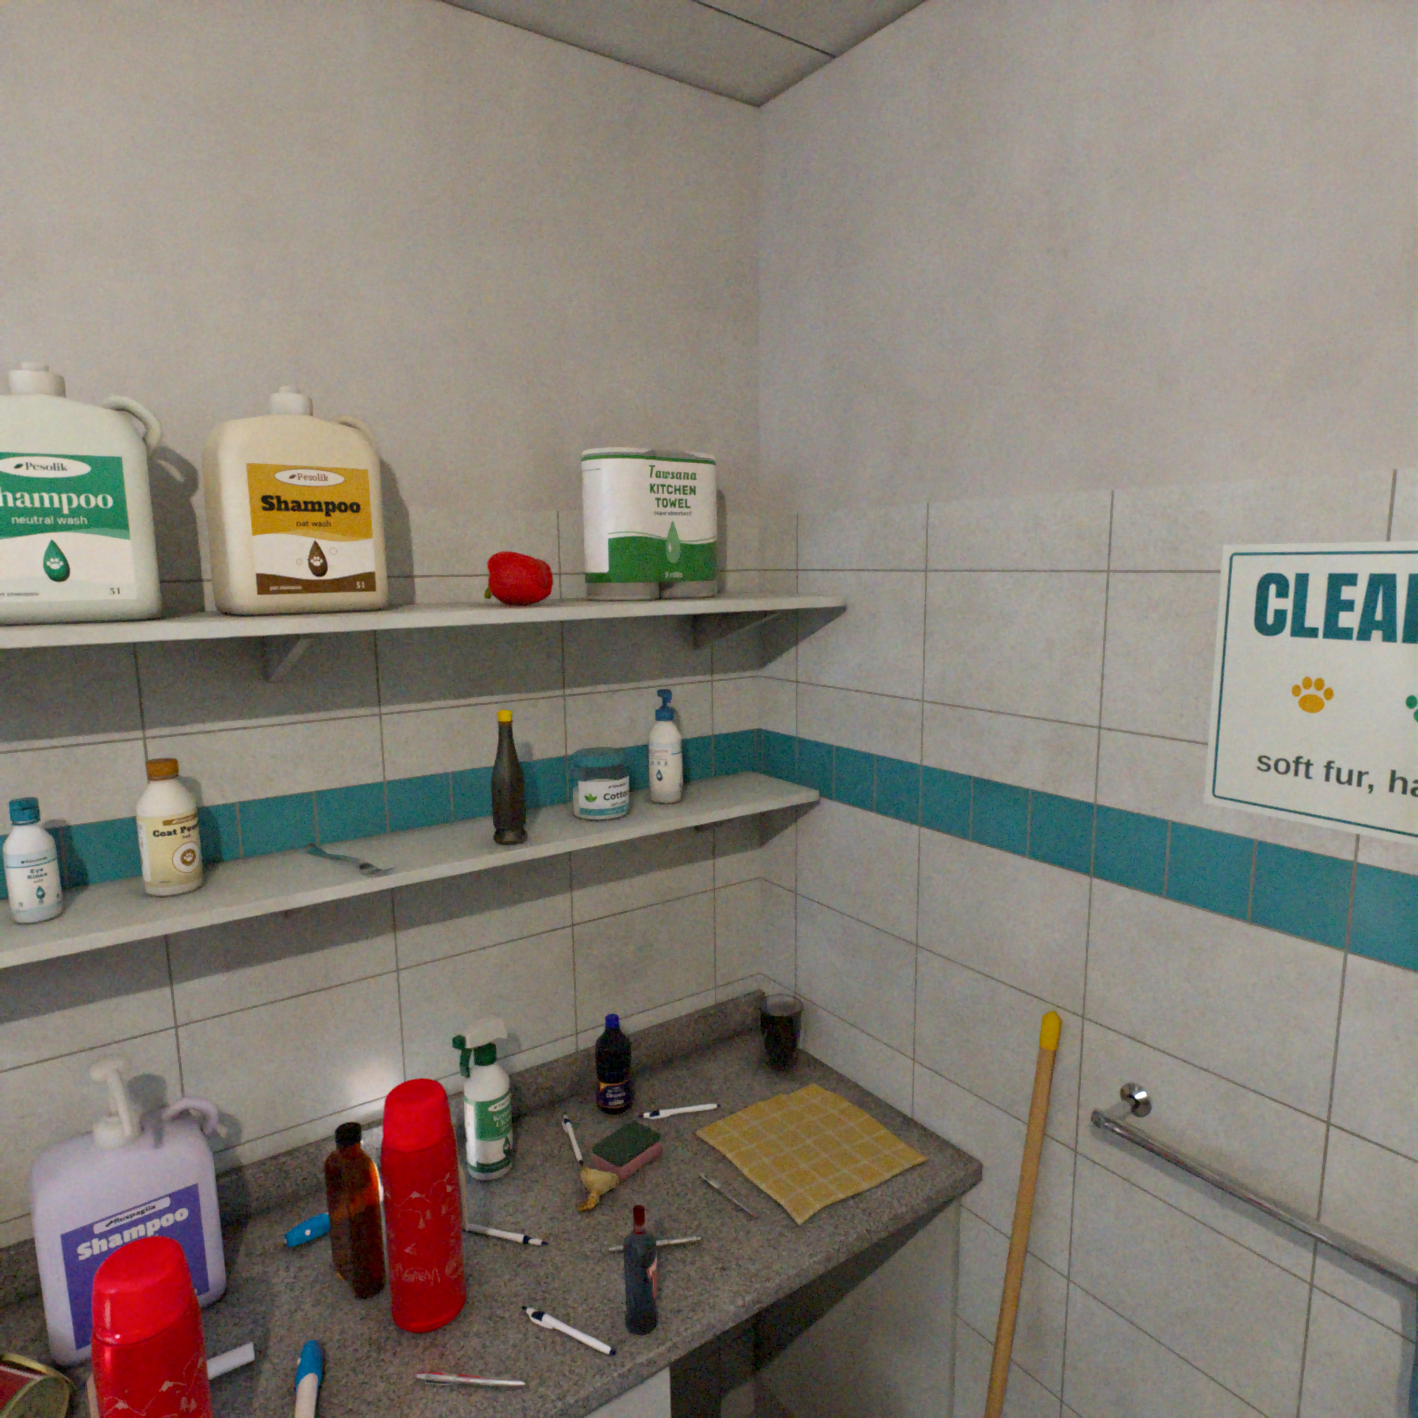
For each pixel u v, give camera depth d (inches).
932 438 54.89
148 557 40.23
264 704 50.59
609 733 63.22
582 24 54.06
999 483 51.39
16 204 42.37
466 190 53.77
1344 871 38.92
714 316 64.40
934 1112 59.70
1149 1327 48.56
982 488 52.35
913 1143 58.45
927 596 55.90
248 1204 52.42
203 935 50.25
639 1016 67.57
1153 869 45.85
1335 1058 39.92
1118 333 44.99
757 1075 66.37
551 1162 57.00
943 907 57.33
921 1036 59.97
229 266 47.47
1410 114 34.87
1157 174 42.71
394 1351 43.42
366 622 43.22
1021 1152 54.29
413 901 56.76
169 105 45.19
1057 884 50.46
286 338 49.37
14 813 41.20
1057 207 46.92
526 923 61.37
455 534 55.47
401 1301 44.29
